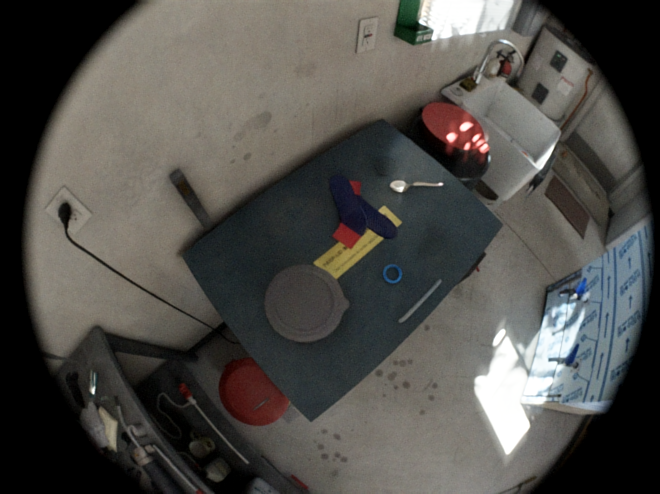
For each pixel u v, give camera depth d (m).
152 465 0.449
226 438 1.107
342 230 0.781
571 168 2.064
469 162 1.072
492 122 1.564
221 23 0.355
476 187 1.787
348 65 0.683
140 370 1.074
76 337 0.571
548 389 1.193
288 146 0.802
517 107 1.349
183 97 0.433
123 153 0.411
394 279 0.741
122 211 0.503
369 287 0.729
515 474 1.155
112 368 0.588
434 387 1.451
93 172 0.375
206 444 1.009
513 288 1.708
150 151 0.464
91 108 0.285
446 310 1.636
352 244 0.767
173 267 0.800
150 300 0.810
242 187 0.792
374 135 0.934
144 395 1.134
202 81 0.437
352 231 0.782
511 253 1.811
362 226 0.787
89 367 0.571
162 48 0.315
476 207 0.846
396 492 1.167
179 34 0.316
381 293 0.724
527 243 1.853
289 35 0.481
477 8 0.718
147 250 0.655
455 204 0.844
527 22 0.958
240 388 1.033
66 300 0.474
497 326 1.603
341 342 0.672
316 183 0.842
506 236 1.863
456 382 1.462
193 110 0.476
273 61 0.517
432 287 0.698
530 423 1.320
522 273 1.755
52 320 0.446
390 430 1.345
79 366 0.563
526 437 1.278
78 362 0.530
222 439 1.101
